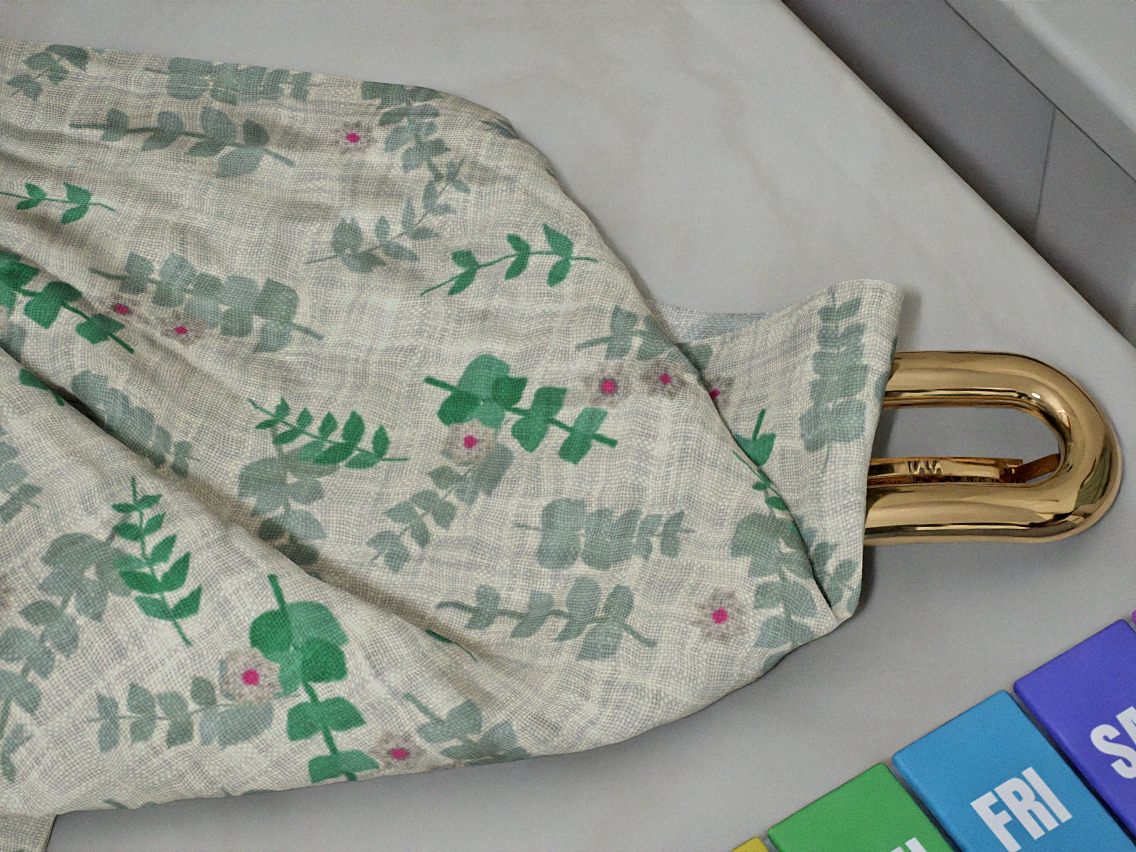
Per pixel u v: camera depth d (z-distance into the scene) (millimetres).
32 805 593
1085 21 736
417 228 672
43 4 716
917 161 687
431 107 690
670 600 609
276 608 590
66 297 647
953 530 620
